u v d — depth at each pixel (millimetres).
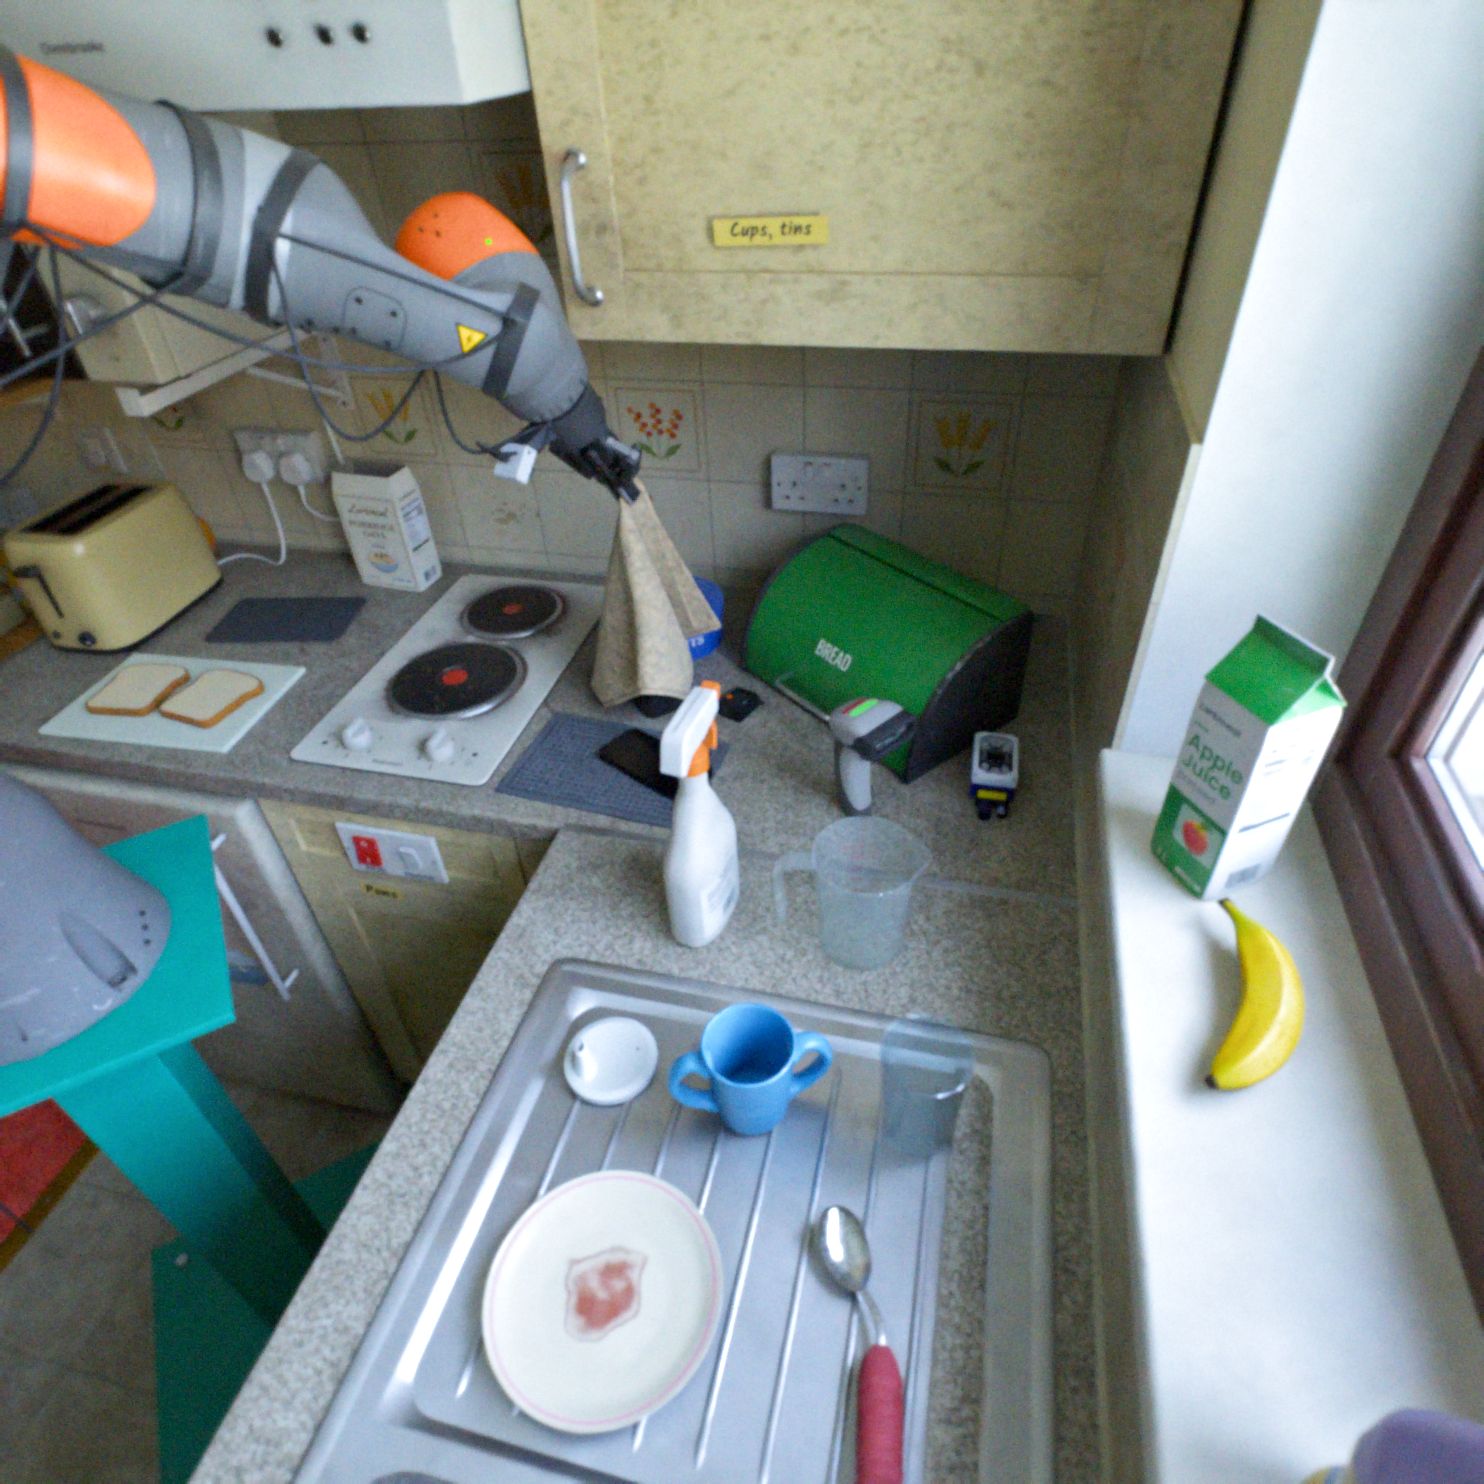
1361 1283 539
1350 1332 520
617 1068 849
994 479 1337
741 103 867
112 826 1335
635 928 987
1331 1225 565
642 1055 858
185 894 1013
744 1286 711
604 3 845
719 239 936
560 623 1472
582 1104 835
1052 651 1363
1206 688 699
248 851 1289
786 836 1085
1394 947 663
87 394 1648
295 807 1250
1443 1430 353
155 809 1281
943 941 956
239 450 1632
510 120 1202
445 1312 706
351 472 1542
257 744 1267
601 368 1378
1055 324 910
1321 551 759
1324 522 745
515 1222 756
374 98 816
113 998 894
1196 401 775
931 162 859
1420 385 670
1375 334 658
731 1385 661
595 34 857
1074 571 1394
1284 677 655
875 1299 701
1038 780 1143
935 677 1106
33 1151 1750
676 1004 907
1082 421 1259
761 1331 687
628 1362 668
